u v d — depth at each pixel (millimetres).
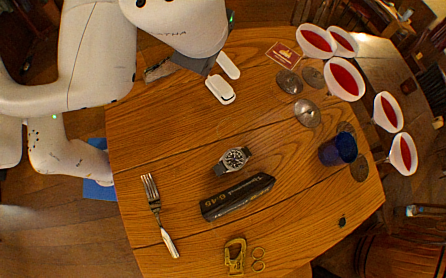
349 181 372
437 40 812
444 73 869
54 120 249
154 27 90
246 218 338
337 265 919
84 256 837
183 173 358
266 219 339
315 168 377
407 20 975
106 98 115
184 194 345
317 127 410
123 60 111
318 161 383
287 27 529
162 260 299
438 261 231
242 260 299
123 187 339
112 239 910
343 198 358
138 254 298
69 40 79
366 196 361
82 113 1159
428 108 522
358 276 874
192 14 86
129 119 386
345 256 940
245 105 414
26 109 68
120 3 77
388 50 609
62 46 81
